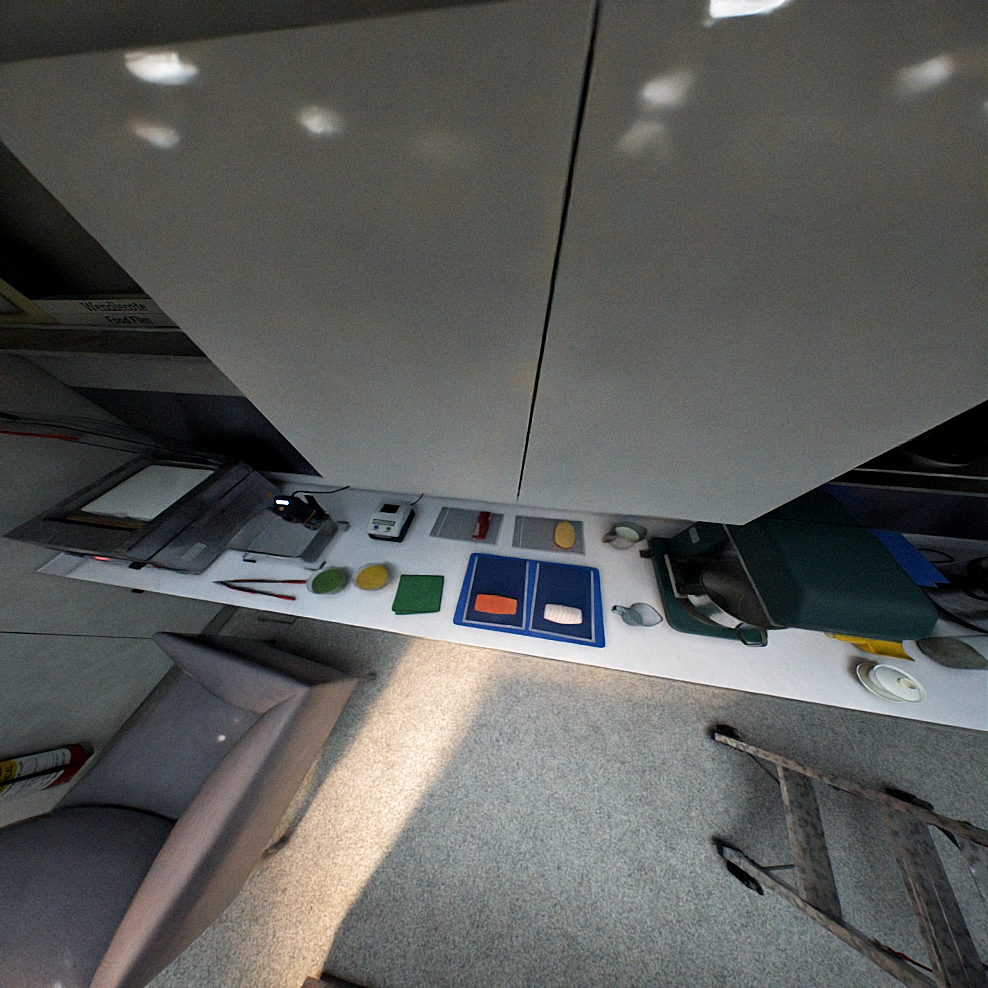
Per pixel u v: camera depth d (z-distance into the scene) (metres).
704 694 1.406
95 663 1.175
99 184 0.245
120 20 0.188
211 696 1.091
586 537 1.113
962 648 0.771
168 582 1.019
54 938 0.623
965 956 0.665
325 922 0.980
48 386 0.951
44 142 0.226
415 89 0.179
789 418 0.345
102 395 1.003
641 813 1.138
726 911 0.977
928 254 0.208
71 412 1.007
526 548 1.083
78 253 0.587
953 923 0.696
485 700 1.410
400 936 0.958
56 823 0.805
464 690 1.441
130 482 1.070
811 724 1.317
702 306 0.257
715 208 0.204
